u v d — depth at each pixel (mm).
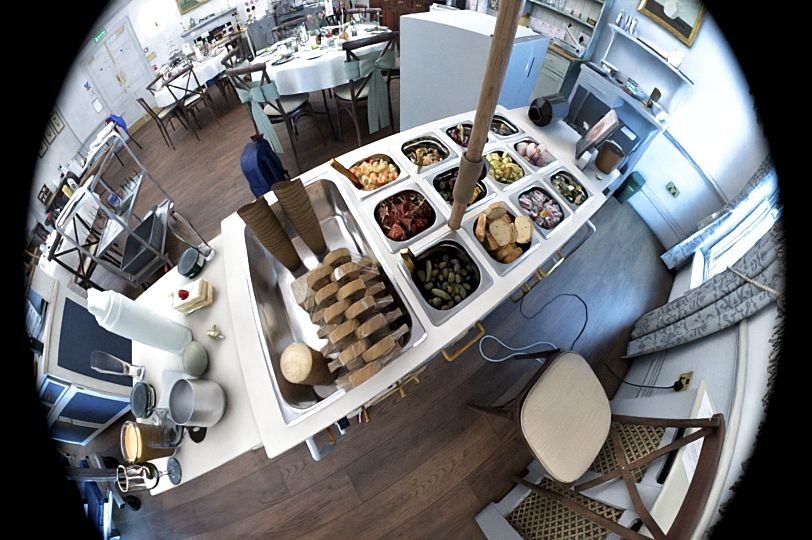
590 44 1288
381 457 942
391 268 476
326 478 883
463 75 986
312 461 914
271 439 324
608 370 1094
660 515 227
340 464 918
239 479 827
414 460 938
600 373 1090
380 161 649
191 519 657
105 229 883
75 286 1205
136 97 2526
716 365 445
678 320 815
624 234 1588
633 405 643
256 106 1241
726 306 477
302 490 846
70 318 451
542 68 1664
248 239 531
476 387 1091
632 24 840
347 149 1911
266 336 412
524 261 491
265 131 1433
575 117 1908
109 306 204
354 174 612
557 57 1477
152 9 1535
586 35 1318
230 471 837
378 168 619
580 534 392
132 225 1589
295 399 389
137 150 2450
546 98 713
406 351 399
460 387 1092
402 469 919
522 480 787
